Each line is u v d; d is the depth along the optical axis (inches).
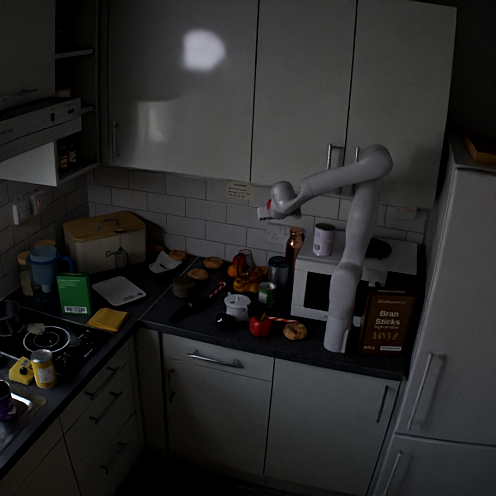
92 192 102.15
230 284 90.48
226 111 74.26
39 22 59.91
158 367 82.89
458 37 71.85
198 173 79.32
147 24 72.51
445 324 62.95
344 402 75.49
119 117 79.71
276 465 84.98
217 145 76.68
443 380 66.01
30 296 82.76
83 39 75.07
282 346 74.31
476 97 74.53
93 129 80.54
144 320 78.81
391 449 73.05
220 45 70.72
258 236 94.77
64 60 77.40
